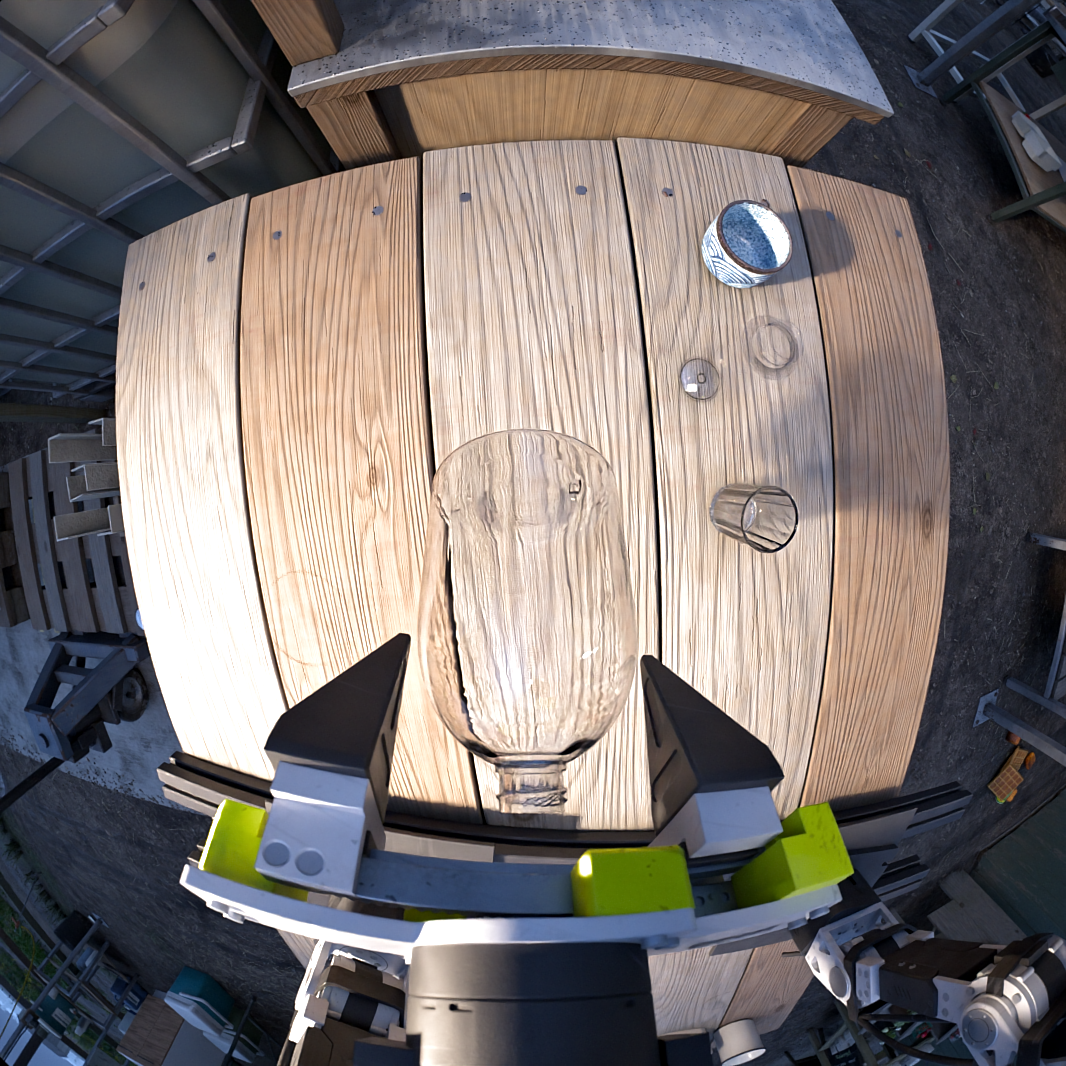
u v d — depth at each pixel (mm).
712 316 327
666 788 121
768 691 371
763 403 337
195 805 330
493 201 309
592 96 341
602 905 73
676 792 112
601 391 333
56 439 590
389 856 94
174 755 354
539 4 232
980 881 1389
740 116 352
